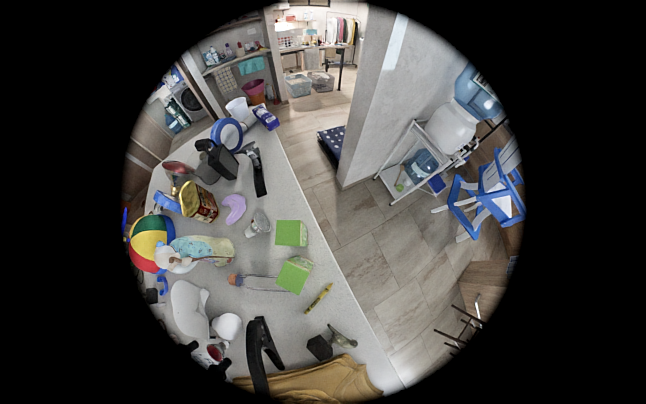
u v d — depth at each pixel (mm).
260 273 240
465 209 1075
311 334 195
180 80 894
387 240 999
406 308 780
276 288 231
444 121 403
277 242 163
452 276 848
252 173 327
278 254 257
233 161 308
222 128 265
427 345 604
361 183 1183
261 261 250
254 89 1302
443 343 579
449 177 1270
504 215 452
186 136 1526
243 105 362
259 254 255
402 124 585
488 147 867
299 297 226
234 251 250
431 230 1026
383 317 765
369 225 1044
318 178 1191
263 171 316
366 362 163
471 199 732
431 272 882
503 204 486
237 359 150
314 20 1321
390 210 1094
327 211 1081
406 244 984
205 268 232
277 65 1087
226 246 234
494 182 478
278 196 304
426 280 859
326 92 1841
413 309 770
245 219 282
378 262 935
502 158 400
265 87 1552
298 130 1432
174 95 1002
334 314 214
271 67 1241
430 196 1158
